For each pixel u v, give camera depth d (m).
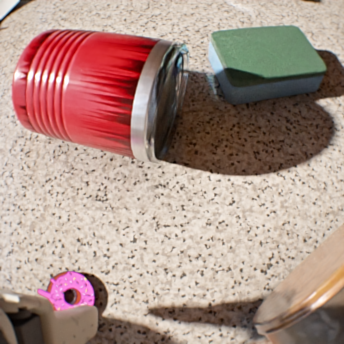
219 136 0.258
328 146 0.252
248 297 0.205
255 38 0.263
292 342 0.127
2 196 0.241
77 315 0.127
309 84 0.262
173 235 0.225
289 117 0.264
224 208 0.232
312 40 0.309
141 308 0.204
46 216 0.233
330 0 0.356
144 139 0.192
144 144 0.195
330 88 0.279
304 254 0.215
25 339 0.081
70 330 0.116
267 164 0.246
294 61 0.251
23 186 0.244
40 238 0.226
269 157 0.249
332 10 0.342
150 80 0.179
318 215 0.227
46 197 0.240
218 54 0.257
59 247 0.223
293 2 0.342
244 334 0.193
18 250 0.222
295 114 0.266
